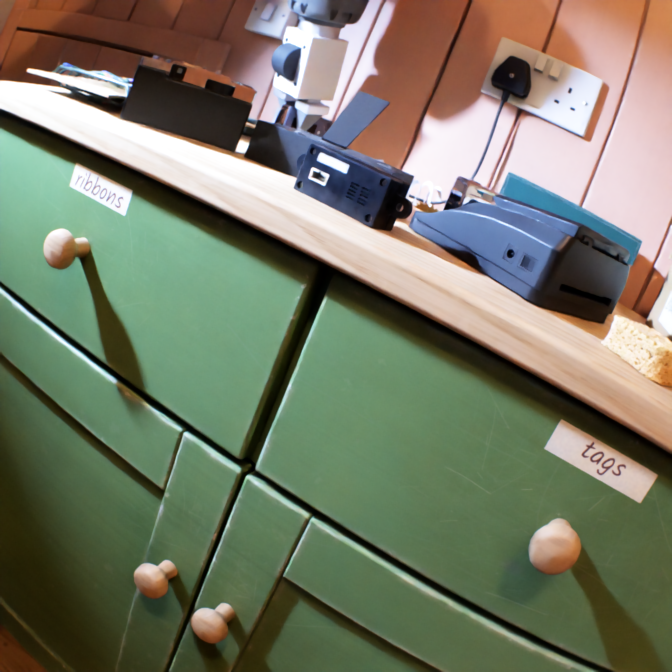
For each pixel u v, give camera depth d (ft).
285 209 1.231
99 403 1.615
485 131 2.486
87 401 1.637
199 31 3.021
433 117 2.575
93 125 1.431
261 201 1.251
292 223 1.228
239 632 1.536
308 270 1.274
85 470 1.723
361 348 1.249
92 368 1.606
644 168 2.200
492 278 1.377
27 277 1.683
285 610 1.476
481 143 2.504
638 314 2.276
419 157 2.636
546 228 1.260
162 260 1.439
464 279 1.205
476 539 1.201
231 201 1.282
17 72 3.683
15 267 1.706
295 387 1.331
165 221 1.418
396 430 1.243
